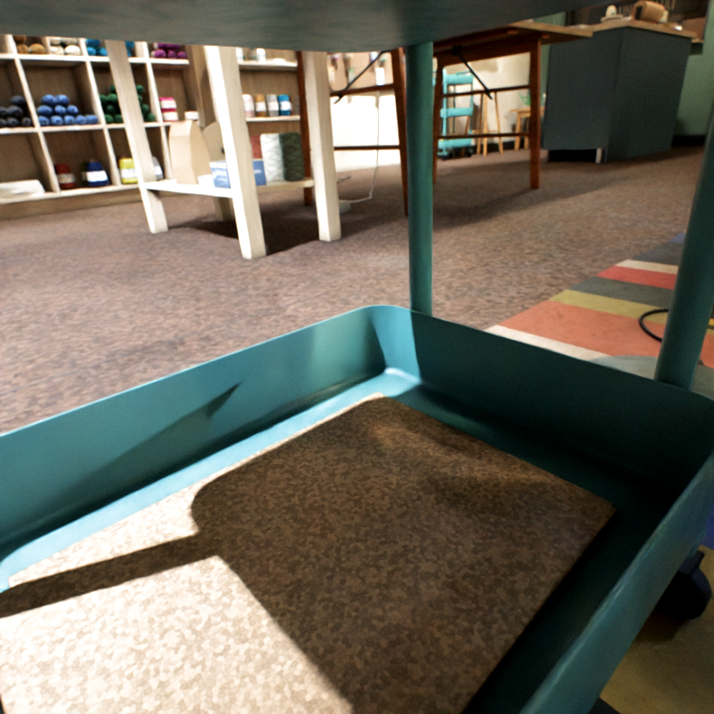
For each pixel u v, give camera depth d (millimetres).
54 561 295
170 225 2230
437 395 457
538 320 925
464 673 217
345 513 311
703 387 616
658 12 3660
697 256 277
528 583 257
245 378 408
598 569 273
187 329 994
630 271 1175
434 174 3108
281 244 1702
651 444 329
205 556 286
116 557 290
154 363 851
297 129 4097
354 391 474
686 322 293
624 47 3460
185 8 220
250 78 3712
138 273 1445
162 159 3281
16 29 238
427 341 457
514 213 1989
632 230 1579
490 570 265
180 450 387
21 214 2812
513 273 1218
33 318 1118
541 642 237
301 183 1620
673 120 4409
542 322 915
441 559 274
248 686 217
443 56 2791
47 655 236
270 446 390
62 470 331
